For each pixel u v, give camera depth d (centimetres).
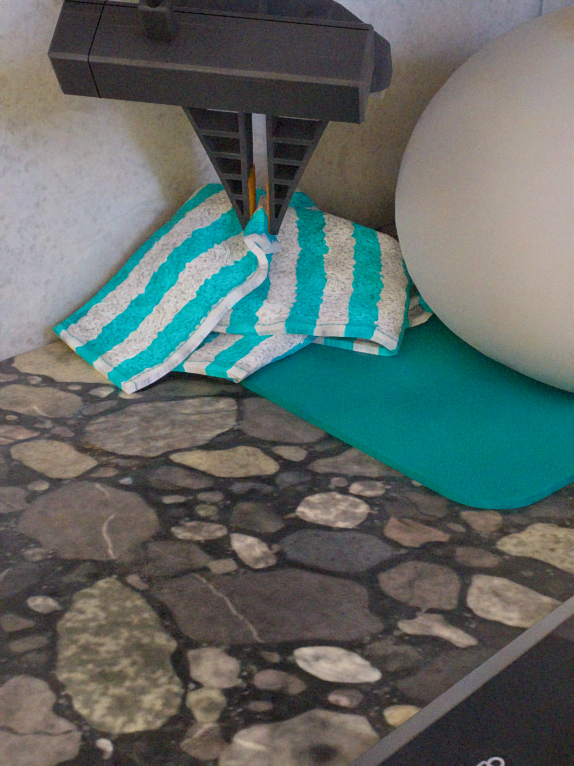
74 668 40.0
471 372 58.9
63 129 59.6
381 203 78.9
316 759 36.2
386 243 64.2
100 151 61.6
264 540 46.7
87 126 60.5
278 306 60.1
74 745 36.8
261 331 59.4
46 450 53.1
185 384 58.8
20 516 48.3
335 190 75.3
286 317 59.5
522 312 52.4
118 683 39.3
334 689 39.0
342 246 63.0
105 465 51.9
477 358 60.4
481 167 53.4
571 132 50.8
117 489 50.1
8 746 36.8
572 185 50.0
